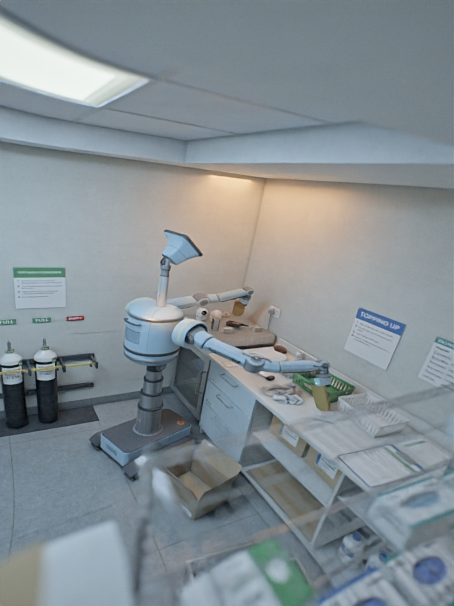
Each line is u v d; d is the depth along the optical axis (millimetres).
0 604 393
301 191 2640
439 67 397
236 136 1793
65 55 934
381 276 2156
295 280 2768
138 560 639
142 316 2126
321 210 2498
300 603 642
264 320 3132
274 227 2922
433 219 1871
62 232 2477
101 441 2598
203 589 638
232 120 1430
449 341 1850
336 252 2420
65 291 2661
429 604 778
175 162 2292
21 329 2654
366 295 2253
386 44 356
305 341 2734
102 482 2409
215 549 2042
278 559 420
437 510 866
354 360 2372
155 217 2708
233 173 2816
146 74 956
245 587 647
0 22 879
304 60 397
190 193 2741
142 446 2497
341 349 2454
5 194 2231
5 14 836
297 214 2694
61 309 2716
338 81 445
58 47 889
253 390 2254
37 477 2386
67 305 2722
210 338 2127
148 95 1174
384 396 2207
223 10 333
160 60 449
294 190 2699
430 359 1942
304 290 2697
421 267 1949
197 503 485
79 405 3163
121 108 1430
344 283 2386
